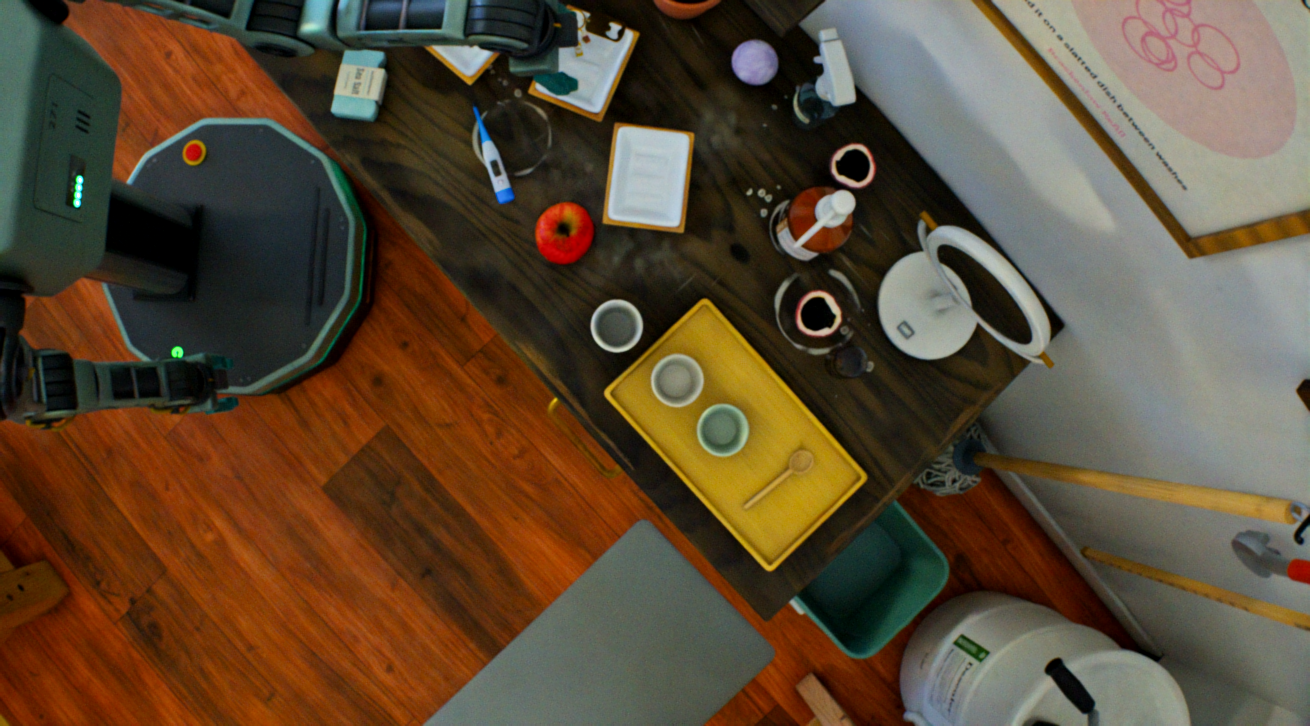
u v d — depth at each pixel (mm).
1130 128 950
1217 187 892
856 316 1442
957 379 1448
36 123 974
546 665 2304
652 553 2319
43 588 2145
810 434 1431
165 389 1561
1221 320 1074
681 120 1434
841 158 1414
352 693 2288
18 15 934
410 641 2296
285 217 2034
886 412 1443
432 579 2300
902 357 1445
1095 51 905
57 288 1116
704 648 2322
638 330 1367
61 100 1021
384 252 2303
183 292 2003
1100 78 931
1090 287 1307
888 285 1431
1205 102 818
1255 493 1292
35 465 2255
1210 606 1766
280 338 2031
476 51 1399
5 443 2251
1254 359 1066
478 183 1419
